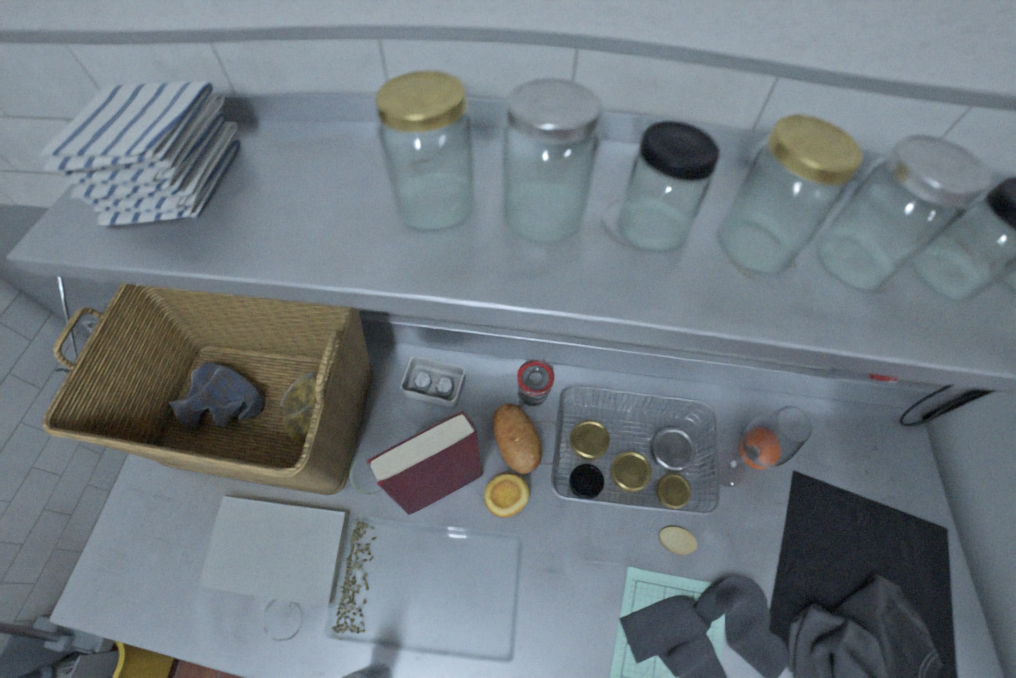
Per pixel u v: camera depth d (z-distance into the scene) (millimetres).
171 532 760
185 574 725
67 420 646
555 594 717
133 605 698
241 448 834
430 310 401
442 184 455
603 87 441
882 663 620
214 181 463
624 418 864
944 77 365
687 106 442
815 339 364
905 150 311
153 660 1232
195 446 834
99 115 405
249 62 461
